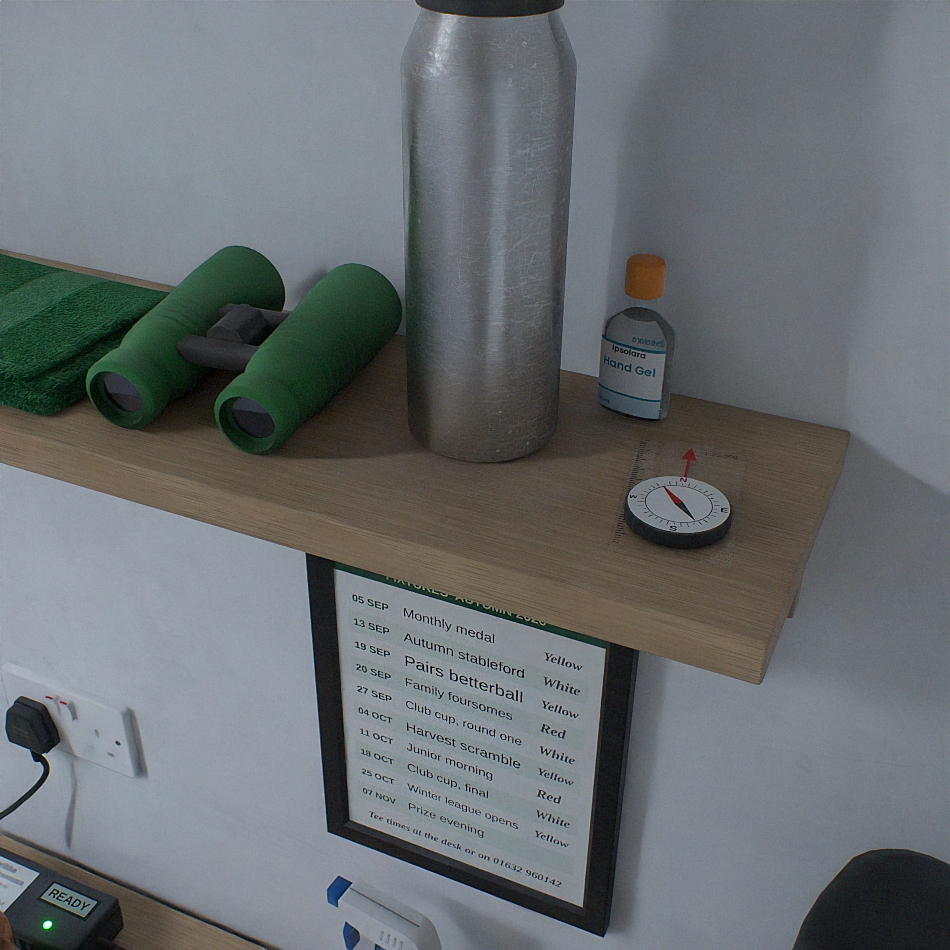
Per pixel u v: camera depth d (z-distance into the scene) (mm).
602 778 863
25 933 1121
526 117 538
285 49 700
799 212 621
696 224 648
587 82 635
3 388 677
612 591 543
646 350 643
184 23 720
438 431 629
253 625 966
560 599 550
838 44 574
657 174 643
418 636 879
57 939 1116
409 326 618
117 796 1179
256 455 638
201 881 1190
